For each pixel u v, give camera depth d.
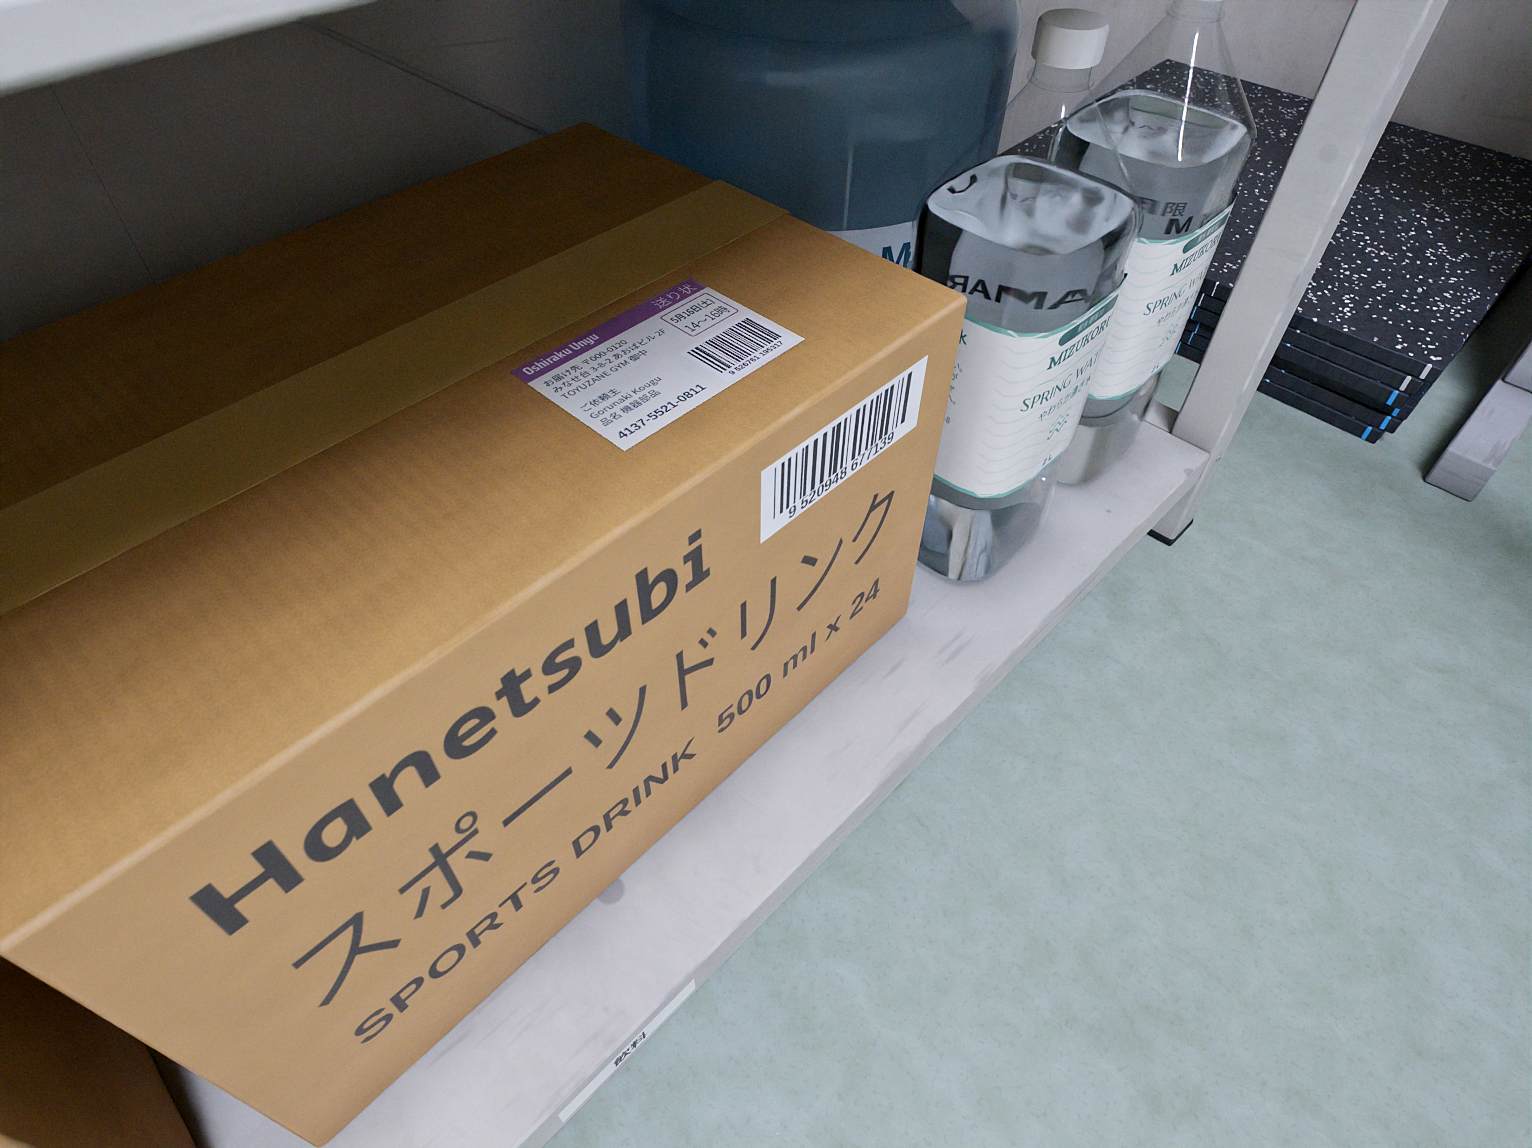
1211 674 0.676
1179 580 0.738
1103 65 1.183
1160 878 0.572
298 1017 0.323
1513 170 1.035
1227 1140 0.478
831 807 0.493
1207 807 0.605
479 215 0.461
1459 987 0.530
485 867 0.364
